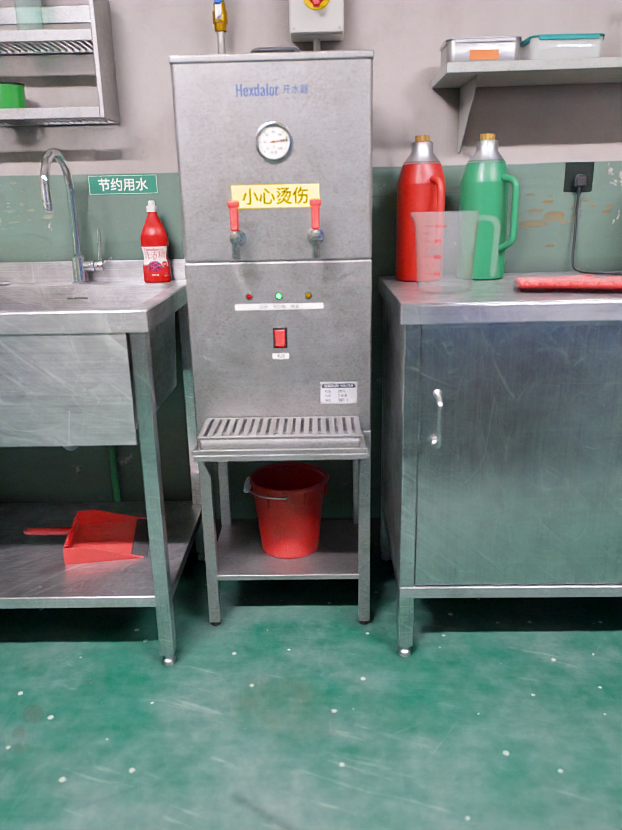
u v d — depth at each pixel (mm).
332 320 1667
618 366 1547
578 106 1913
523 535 1672
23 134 1960
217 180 1578
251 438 1591
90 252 2052
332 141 1549
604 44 1868
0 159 1981
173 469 2249
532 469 1622
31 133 1959
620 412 1577
